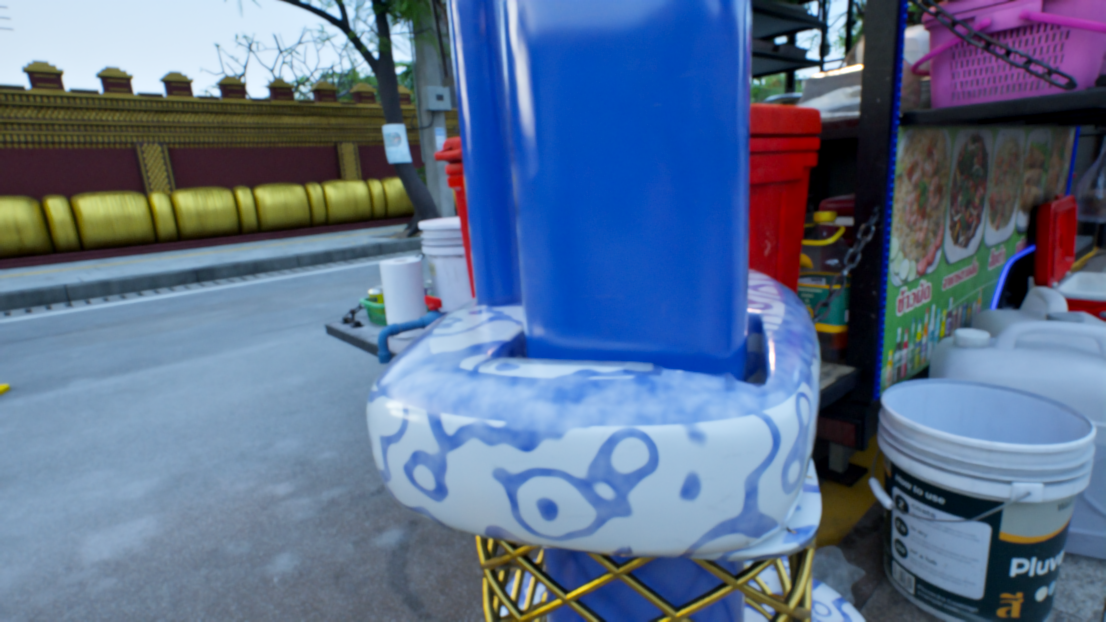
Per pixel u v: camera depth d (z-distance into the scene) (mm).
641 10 334
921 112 1151
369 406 402
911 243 1316
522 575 556
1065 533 978
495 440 337
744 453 319
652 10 332
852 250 1148
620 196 362
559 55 353
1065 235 2189
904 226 1274
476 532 374
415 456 367
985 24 1081
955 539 994
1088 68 1029
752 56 2663
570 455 325
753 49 2658
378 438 390
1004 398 1135
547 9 349
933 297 1465
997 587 985
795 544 358
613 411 325
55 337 3775
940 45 1162
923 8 1117
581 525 338
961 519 979
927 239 1380
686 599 420
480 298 563
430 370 394
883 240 1214
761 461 323
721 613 424
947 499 986
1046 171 2057
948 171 1410
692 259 362
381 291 2003
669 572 417
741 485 322
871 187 1200
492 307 550
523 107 374
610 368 363
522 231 400
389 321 1797
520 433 332
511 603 424
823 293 1311
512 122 386
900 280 1302
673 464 317
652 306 374
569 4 344
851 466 1557
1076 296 1935
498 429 337
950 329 1593
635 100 346
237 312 4205
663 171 352
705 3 328
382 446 388
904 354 1384
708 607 421
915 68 1191
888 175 1180
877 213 1175
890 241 1235
